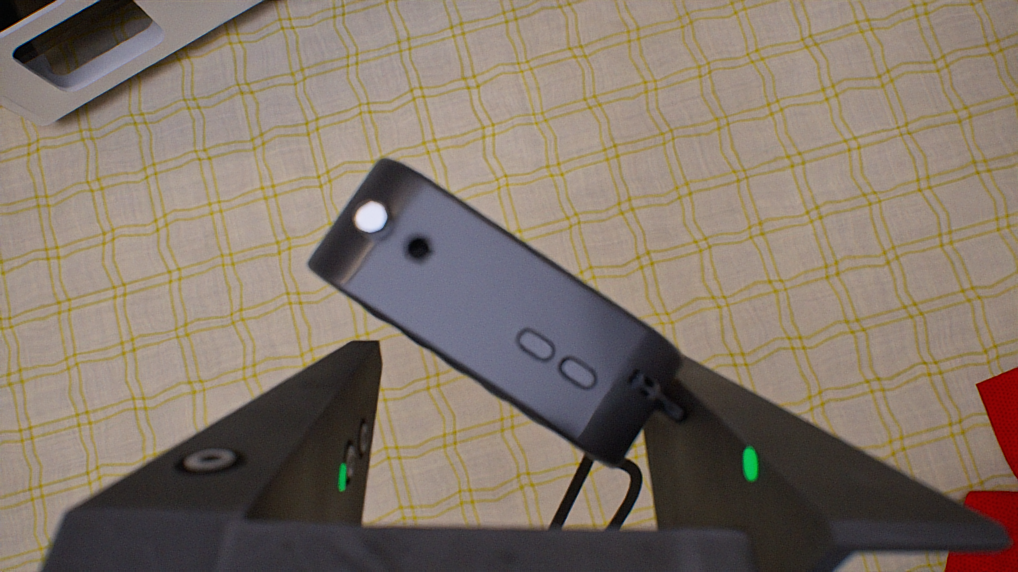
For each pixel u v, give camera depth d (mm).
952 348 348
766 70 372
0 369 366
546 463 348
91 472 356
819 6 376
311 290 365
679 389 138
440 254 119
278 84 382
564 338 120
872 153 363
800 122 367
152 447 357
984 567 331
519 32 381
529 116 374
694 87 372
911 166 362
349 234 120
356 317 362
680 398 137
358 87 380
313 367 142
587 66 377
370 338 360
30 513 355
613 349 121
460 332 119
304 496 101
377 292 118
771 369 350
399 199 120
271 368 360
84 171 380
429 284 119
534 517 344
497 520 345
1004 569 330
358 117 378
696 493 125
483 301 119
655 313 356
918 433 342
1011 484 337
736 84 372
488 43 381
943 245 355
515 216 366
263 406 115
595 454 120
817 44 373
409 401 355
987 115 364
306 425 105
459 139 374
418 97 378
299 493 98
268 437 100
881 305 352
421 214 119
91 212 376
